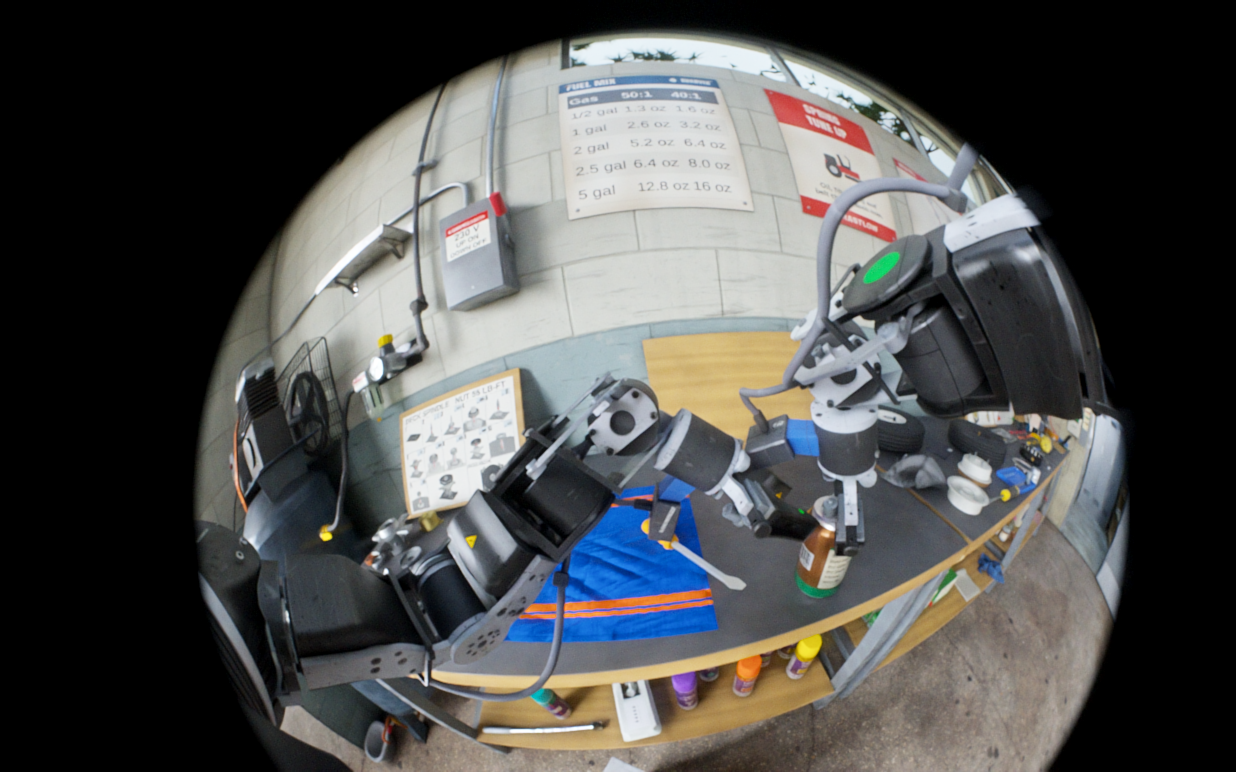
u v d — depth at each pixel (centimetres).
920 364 8.7
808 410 70.1
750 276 60.7
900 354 9.4
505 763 72.3
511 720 72.5
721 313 66.1
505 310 57.4
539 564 18.5
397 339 52.0
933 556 32.5
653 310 64.0
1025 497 34.4
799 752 69.8
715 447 22.1
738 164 39.6
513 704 77.9
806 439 21.4
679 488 25.0
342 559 9.6
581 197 43.3
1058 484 79.4
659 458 23.2
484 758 72.3
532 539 19.0
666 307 64.0
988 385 6.4
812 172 38.6
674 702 78.1
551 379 69.8
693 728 69.8
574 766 74.9
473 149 23.0
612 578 40.7
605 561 44.0
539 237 48.3
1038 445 57.5
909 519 40.8
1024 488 36.8
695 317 66.1
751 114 25.5
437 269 45.1
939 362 7.8
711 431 22.4
